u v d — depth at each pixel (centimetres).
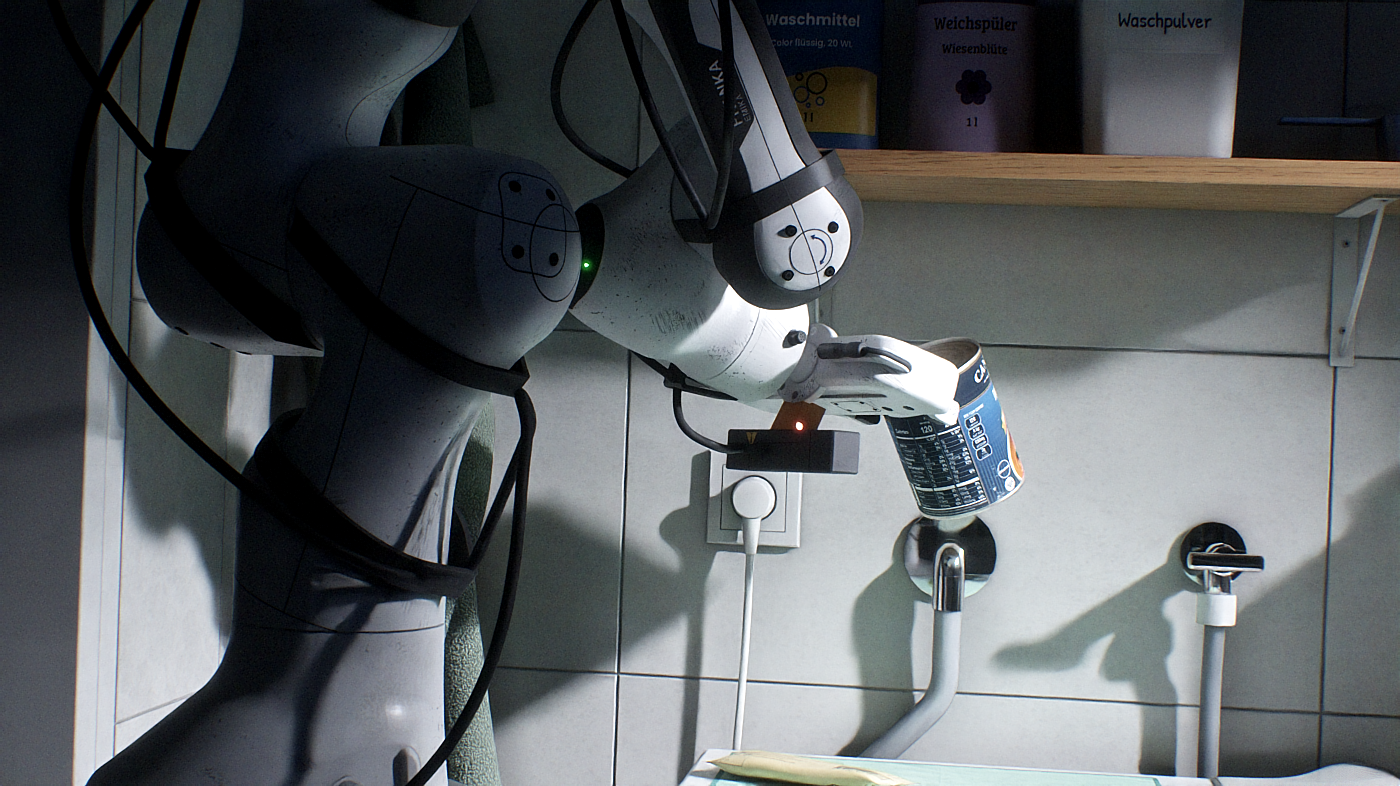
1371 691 164.8
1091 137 152.3
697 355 136.1
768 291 126.0
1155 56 150.7
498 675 174.8
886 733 167.3
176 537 148.7
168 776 94.8
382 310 95.9
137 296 140.0
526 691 174.5
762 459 143.9
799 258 124.6
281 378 170.4
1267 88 166.3
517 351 99.0
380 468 98.3
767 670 171.7
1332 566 165.3
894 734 166.6
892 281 170.4
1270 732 165.9
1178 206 164.6
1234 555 157.5
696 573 172.5
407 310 96.0
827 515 171.0
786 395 144.4
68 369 132.0
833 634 170.9
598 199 132.9
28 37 132.6
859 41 158.3
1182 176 147.6
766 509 168.4
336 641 98.1
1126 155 151.3
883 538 170.4
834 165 125.2
